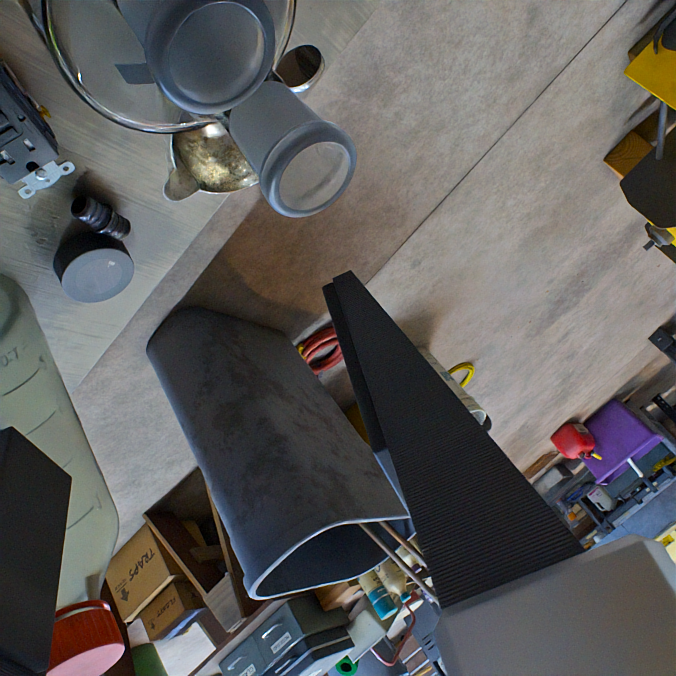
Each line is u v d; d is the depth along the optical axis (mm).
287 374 1893
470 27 1640
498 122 1968
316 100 1547
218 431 1607
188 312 1795
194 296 1802
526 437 4672
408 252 2206
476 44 1692
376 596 2177
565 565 52
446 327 2757
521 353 3438
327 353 2393
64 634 327
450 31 1615
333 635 2261
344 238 1971
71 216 463
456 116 1849
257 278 1889
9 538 90
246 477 1522
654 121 2457
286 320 2112
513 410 4062
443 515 62
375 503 1637
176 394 1719
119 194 471
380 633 2311
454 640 51
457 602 56
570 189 2485
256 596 1500
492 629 50
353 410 2802
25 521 95
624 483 5547
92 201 447
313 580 1708
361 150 1744
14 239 452
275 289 1969
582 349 3930
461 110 1842
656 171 2211
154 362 1802
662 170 2201
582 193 2557
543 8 1729
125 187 470
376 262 2149
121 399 1951
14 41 364
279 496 1469
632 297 3741
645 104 2338
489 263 2560
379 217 1989
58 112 406
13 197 430
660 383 5757
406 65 1617
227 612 2192
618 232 3000
